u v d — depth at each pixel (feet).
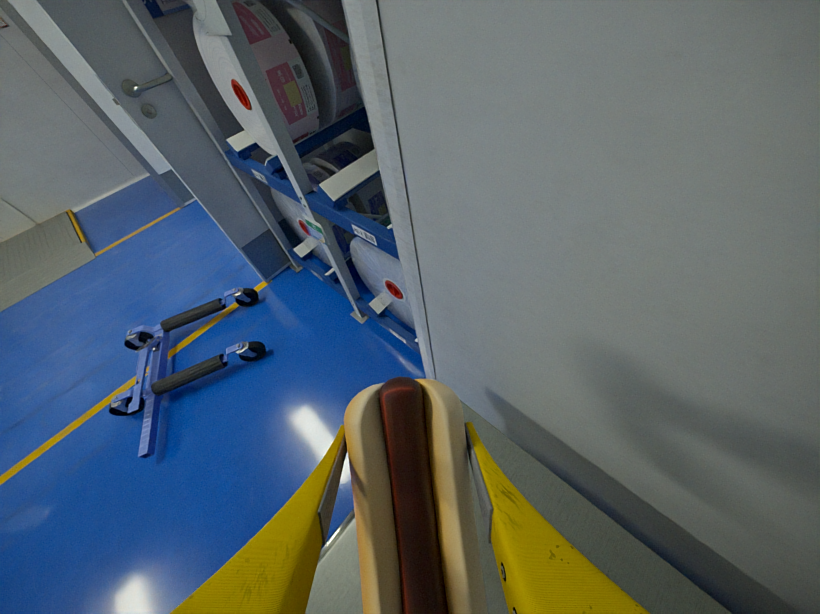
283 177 3.446
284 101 2.971
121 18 3.114
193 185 4.279
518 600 0.278
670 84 0.362
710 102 0.350
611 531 1.008
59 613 3.272
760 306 0.451
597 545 0.992
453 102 0.577
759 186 0.368
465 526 0.465
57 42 5.610
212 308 5.310
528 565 0.295
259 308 5.624
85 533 3.719
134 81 3.386
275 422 4.237
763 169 0.356
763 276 0.425
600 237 0.554
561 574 0.285
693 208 0.428
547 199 0.577
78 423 4.679
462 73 0.527
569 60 0.413
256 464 3.928
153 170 7.520
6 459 4.486
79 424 4.666
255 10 2.749
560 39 0.405
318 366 4.687
